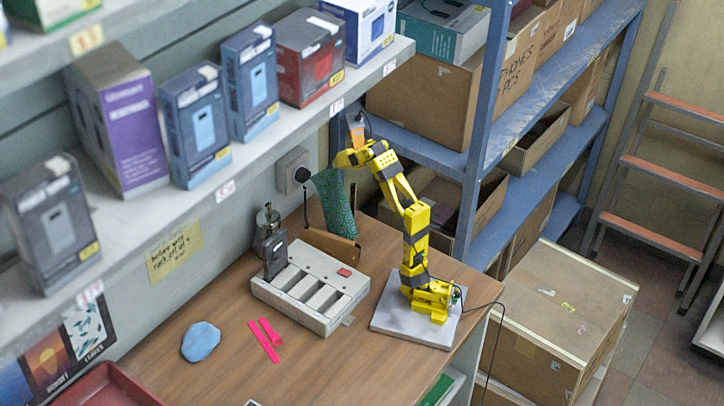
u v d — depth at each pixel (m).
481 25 1.623
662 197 2.753
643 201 2.810
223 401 1.461
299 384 1.495
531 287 2.008
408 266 1.558
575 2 2.055
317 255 1.693
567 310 1.953
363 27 1.344
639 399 2.422
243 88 1.144
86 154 1.177
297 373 1.515
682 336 2.621
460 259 1.851
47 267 0.931
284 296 1.600
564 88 1.993
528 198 2.296
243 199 1.667
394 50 1.445
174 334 1.578
